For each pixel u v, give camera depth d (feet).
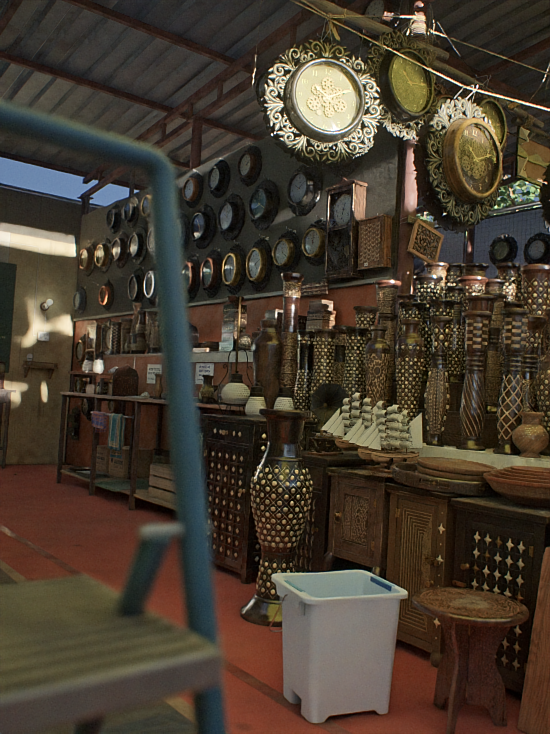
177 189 19.909
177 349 1.677
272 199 16.216
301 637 6.485
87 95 20.602
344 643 6.388
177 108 20.621
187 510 1.578
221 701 1.496
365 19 12.053
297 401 12.306
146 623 1.528
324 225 14.720
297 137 10.440
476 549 7.516
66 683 1.209
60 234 25.394
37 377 24.835
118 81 19.615
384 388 10.844
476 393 9.317
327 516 9.614
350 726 6.290
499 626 6.071
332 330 11.924
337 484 9.341
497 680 6.491
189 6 16.345
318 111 10.402
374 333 10.907
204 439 11.983
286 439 9.195
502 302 10.661
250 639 8.372
